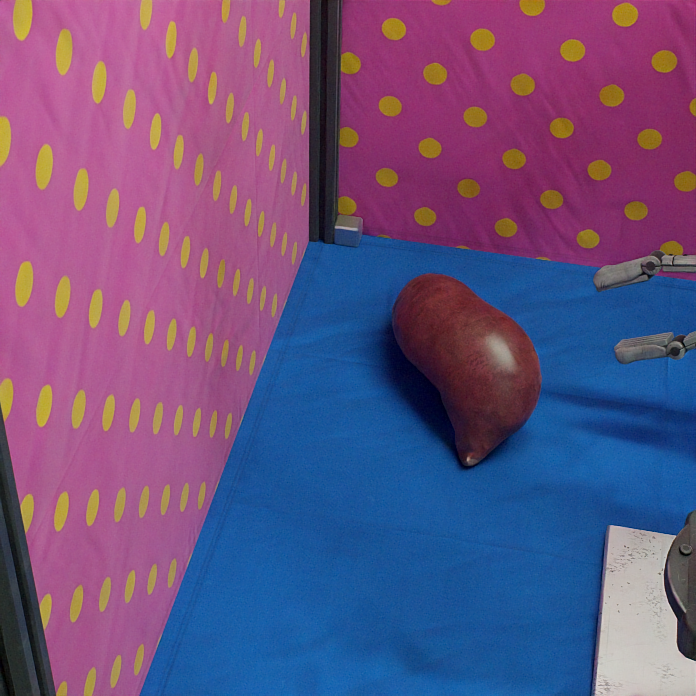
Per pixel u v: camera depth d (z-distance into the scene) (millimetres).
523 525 907
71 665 668
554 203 1080
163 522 801
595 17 975
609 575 864
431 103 1045
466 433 933
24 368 550
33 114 521
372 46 1024
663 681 807
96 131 592
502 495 927
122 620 746
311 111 1046
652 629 834
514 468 945
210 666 821
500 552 890
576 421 980
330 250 1118
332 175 1080
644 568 869
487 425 926
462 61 1017
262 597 859
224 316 874
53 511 610
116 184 628
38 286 552
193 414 833
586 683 818
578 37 987
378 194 1107
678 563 623
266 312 1002
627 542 884
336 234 1117
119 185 633
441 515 912
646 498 928
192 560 879
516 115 1037
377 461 947
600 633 831
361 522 906
